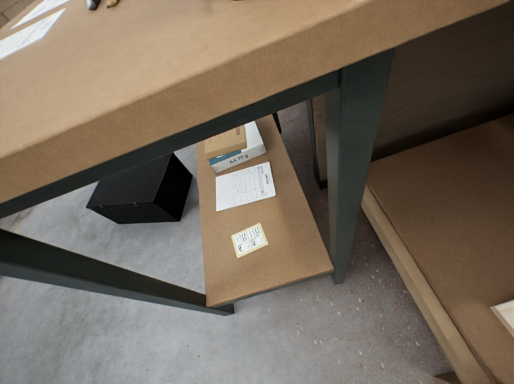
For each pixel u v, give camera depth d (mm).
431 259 533
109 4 203
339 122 178
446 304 483
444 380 513
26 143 106
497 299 465
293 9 101
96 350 850
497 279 481
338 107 168
